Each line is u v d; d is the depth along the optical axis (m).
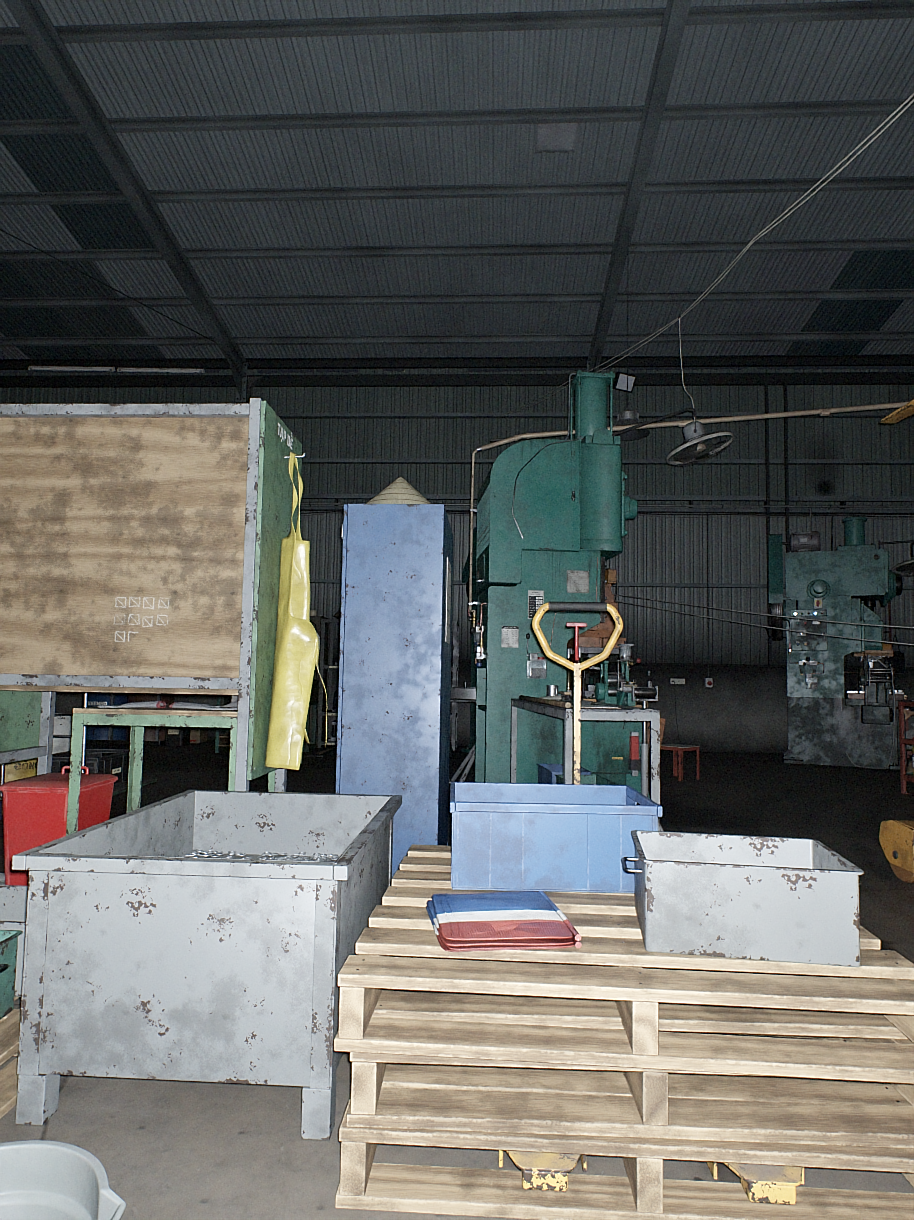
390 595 3.462
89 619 2.821
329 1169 1.498
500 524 5.470
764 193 7.803
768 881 1.532
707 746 10.321
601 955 1.544
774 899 1.527
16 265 9.224
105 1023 1.635
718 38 6.221
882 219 8.115
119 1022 1.634
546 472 5.525
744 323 9.959
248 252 8.827
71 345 10.692
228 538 2.815
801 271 8.946
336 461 10.914
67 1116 1.660
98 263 9.145
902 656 10.172
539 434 6.208
